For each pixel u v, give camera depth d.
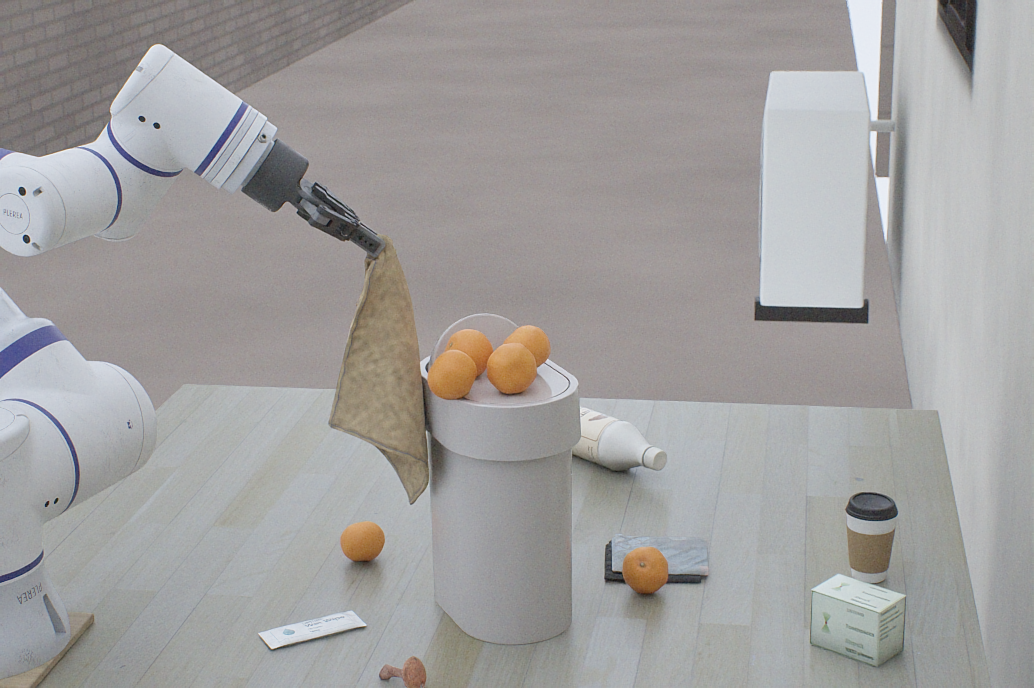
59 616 2.109
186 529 2.479
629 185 8.056
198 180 8.353
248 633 2.165
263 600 2.253
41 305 6.312
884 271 6.529
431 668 2.068
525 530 2.077
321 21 12.604
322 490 2.609
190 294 6.414
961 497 3.490
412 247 7.021
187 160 1.996
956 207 3.796
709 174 8.254
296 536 2.448
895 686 2.005
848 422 2.845
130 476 2.679
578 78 11.140
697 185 8.027
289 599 2.255
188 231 7.360
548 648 2.111
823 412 2.893
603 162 8.573
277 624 2.187
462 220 7.453
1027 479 2.507
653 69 11.442
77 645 2.143
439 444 2.138
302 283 6.529
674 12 14.408
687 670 2.051
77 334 5.956
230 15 10.615
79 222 1.929
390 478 2.650
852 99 5.824
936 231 4.342
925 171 4.797
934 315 4.327
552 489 2.079
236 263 6.832
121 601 2.259
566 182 8.146
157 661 2.099
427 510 2.528
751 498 2.547
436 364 2.031
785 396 5.201
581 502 2.545
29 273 6.748
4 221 1.906
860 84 6.117
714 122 9.555
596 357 5.599
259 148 1.993
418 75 11.394
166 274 6.693
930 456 2.693
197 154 1.984
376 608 2.225
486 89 10.792
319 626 2.160
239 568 2.349
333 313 6.139
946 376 3.925
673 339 5.767
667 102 10.206
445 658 2.092
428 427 2.131
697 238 7.070
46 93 8.076
